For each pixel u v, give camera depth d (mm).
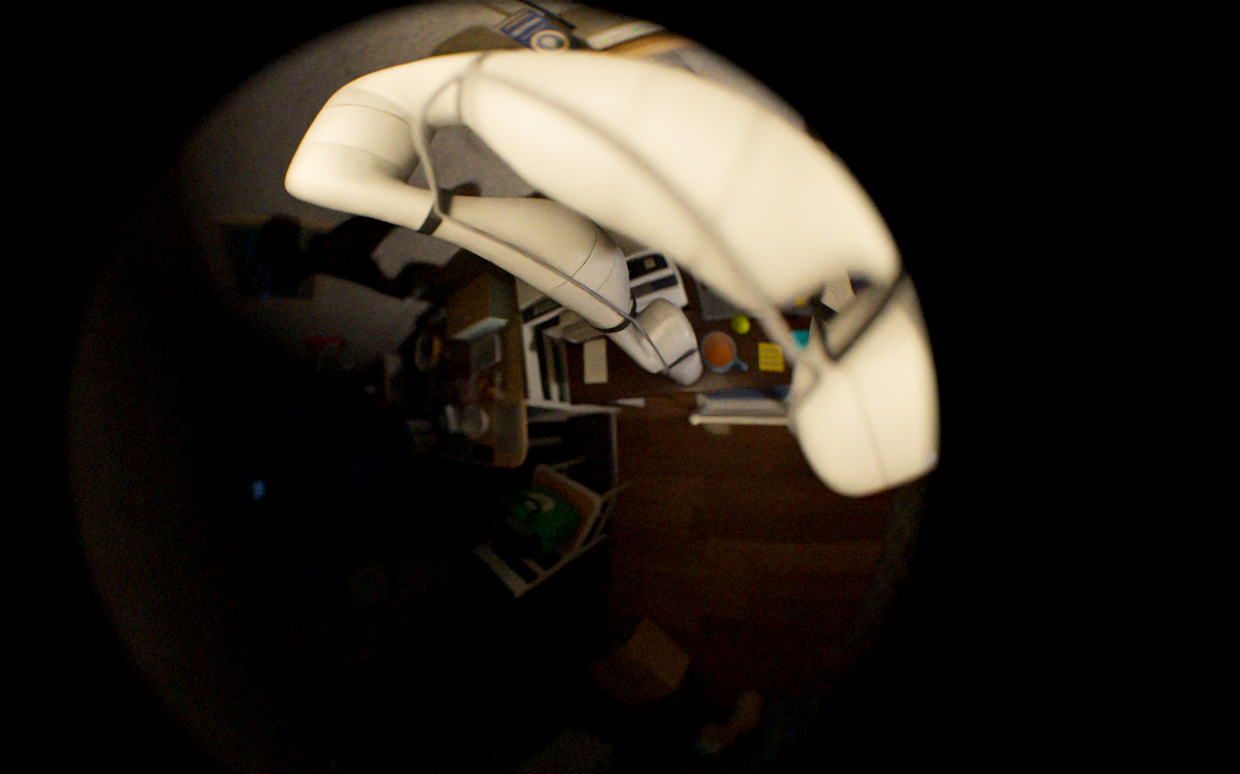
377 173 89
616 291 203
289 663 1491
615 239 380
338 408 3420
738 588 783
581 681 1477
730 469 898
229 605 893
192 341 750
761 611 640
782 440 688
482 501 2398
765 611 621
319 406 3689
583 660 1492
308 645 1816
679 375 406
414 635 2202
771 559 673
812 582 445
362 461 4255
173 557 466
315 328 1181
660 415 1180
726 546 880
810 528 529
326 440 4248
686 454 1078
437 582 2513
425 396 2134
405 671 2281
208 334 785
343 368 1958
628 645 977
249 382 1810
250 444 2445
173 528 541
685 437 1080
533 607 1920
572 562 1628
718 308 412
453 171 417
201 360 954
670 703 862
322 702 1626
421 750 1965
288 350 1384
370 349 1695
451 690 2381
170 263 235
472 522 2551
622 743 1000
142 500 328
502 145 51
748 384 391
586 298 210
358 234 588
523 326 848
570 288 199
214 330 782
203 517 927
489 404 1072
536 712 1864
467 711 3043
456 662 2667
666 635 1040
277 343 1227
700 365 428
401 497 4233
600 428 1464
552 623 1755
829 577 365
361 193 95
